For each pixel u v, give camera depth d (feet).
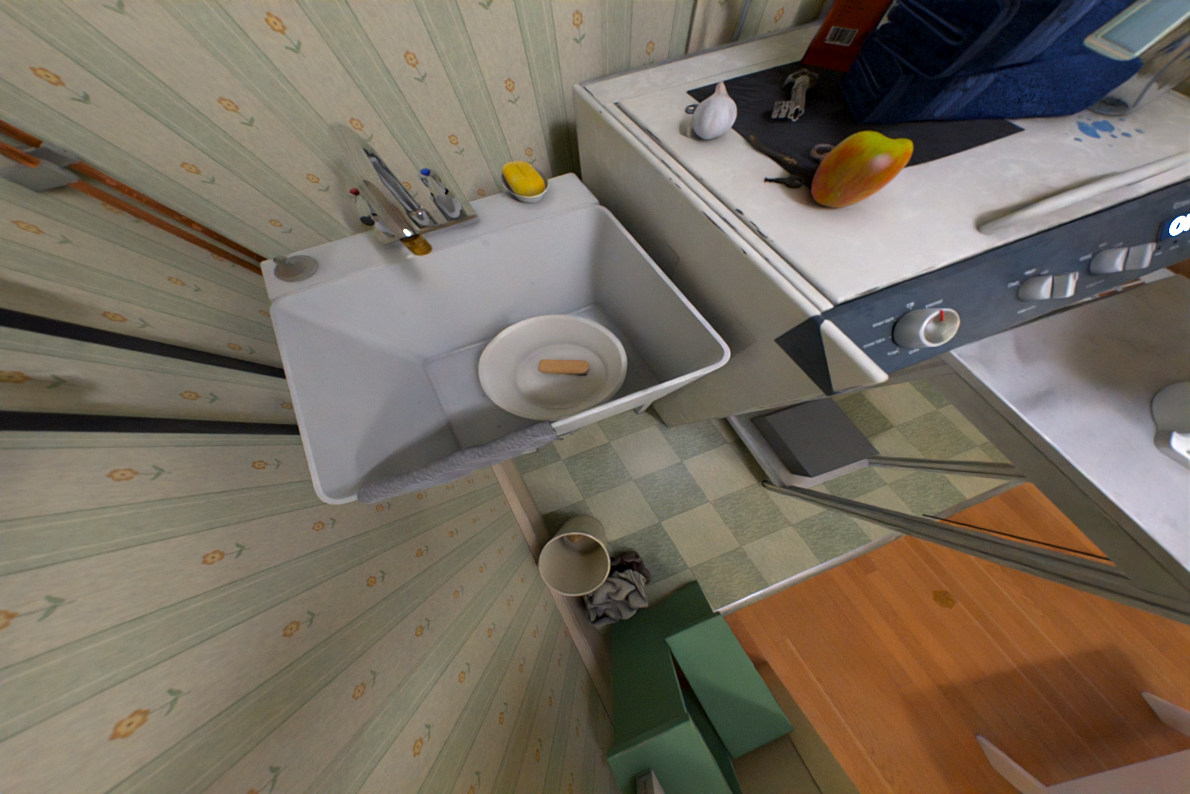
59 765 0.574
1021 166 1.029
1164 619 2.992
